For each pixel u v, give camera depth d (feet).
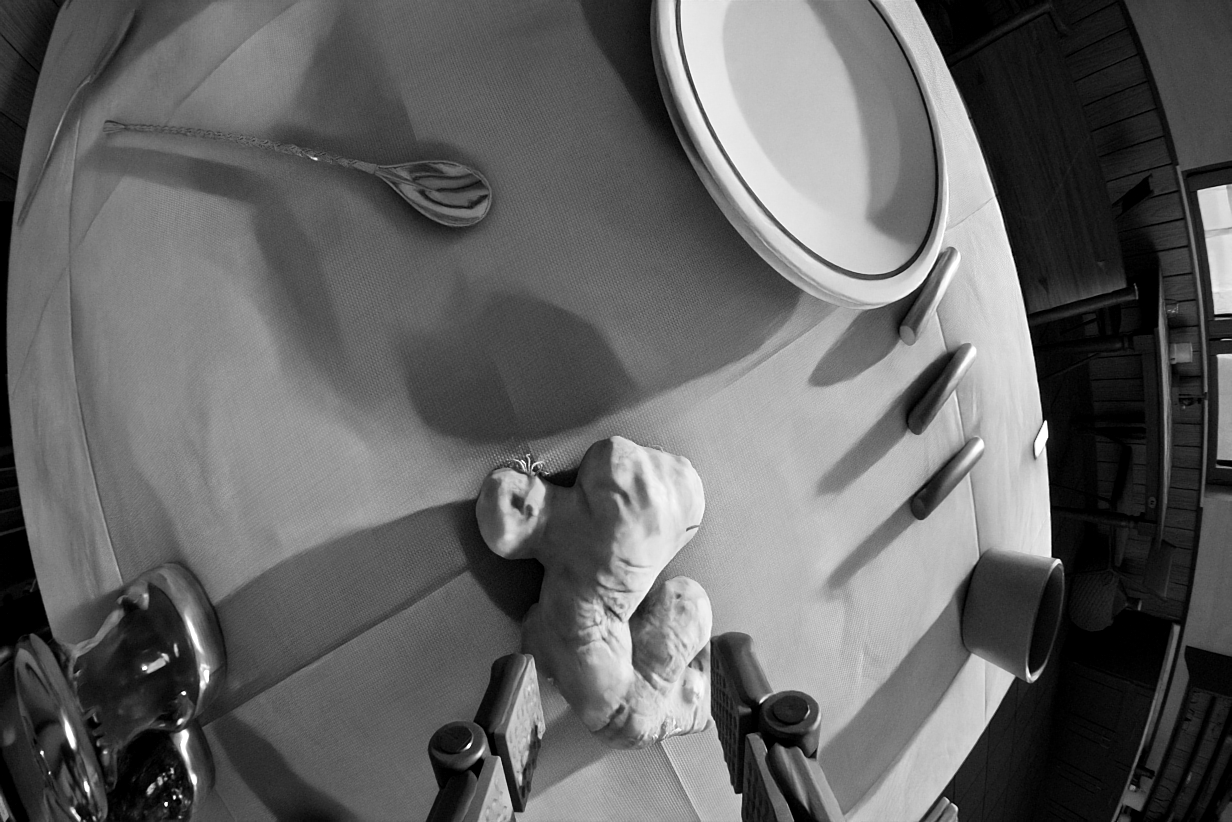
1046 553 0.937
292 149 0.472
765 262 0.657
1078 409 5.213
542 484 0.519
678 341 0.625
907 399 0.734
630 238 0.607
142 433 0.426
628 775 0.616
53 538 0.326
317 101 0.495
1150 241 2.733
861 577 0.712
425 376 0.547
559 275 0.586
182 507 0.451
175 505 0.447
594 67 0.592
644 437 0.615
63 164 0.292
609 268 0.601
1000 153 1.353
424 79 0.534
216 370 0.469
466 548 0.562
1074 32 2.705
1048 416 4.759
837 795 0.724
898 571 0.737
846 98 0.646
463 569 0.561
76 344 0.360
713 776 0.651
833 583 0.696
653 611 0.536
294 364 0.503
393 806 0.531
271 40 0.462
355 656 0.524
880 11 0.640
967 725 0.844
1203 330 1.827
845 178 0.641
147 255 0.418
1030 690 4.997
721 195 0.575
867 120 0.657
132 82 0.362
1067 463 5.053
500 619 0.572
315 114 0.495
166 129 0.397
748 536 0.654
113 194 0.376
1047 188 1.196
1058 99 0.962
